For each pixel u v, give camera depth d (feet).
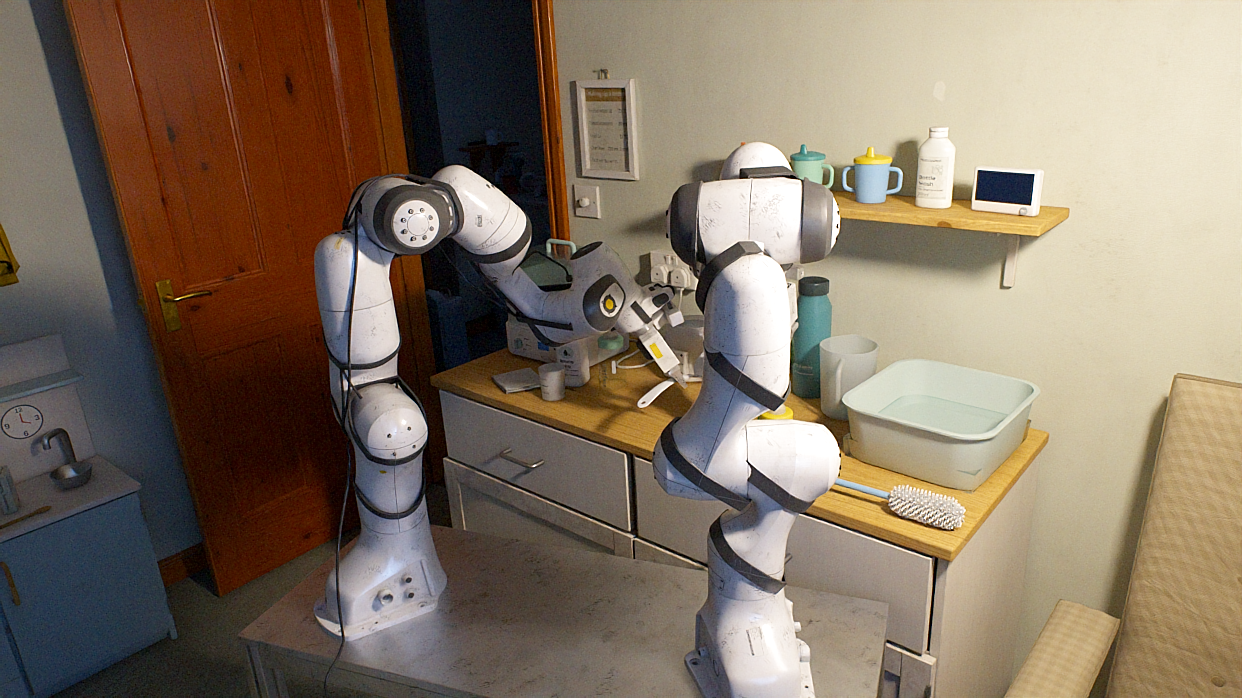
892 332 6.060
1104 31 4.697
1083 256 5.101
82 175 7.868
